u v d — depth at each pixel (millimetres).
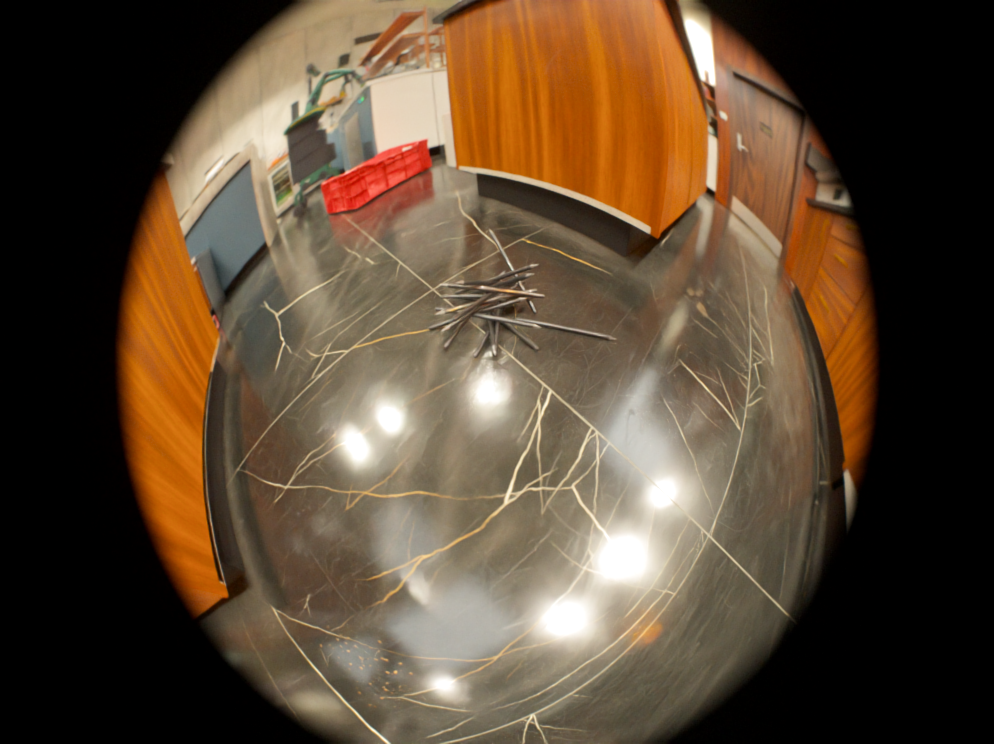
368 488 295
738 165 929
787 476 152
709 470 258
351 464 315
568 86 323
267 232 1178
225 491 214
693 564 178
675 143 295
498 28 223
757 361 352
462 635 177
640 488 272
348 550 237
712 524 204
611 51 157
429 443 334
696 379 354
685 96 215
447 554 248
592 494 279
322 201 1570
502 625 188
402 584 219
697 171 607
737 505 200
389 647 146
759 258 780
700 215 929
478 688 110
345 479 300
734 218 1281
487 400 367
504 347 420
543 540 253
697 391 340
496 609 203
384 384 393
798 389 253
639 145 326
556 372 386
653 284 505
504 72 380
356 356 432
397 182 1150
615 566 218
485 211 747
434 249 622
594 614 181
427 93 1150
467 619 194
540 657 148
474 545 255
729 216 1236
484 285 423
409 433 343
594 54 193
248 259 1118
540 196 665
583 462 305
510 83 406
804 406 208
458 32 270
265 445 319
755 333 405
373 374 406
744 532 159
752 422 275
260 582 123
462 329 449
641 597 178
